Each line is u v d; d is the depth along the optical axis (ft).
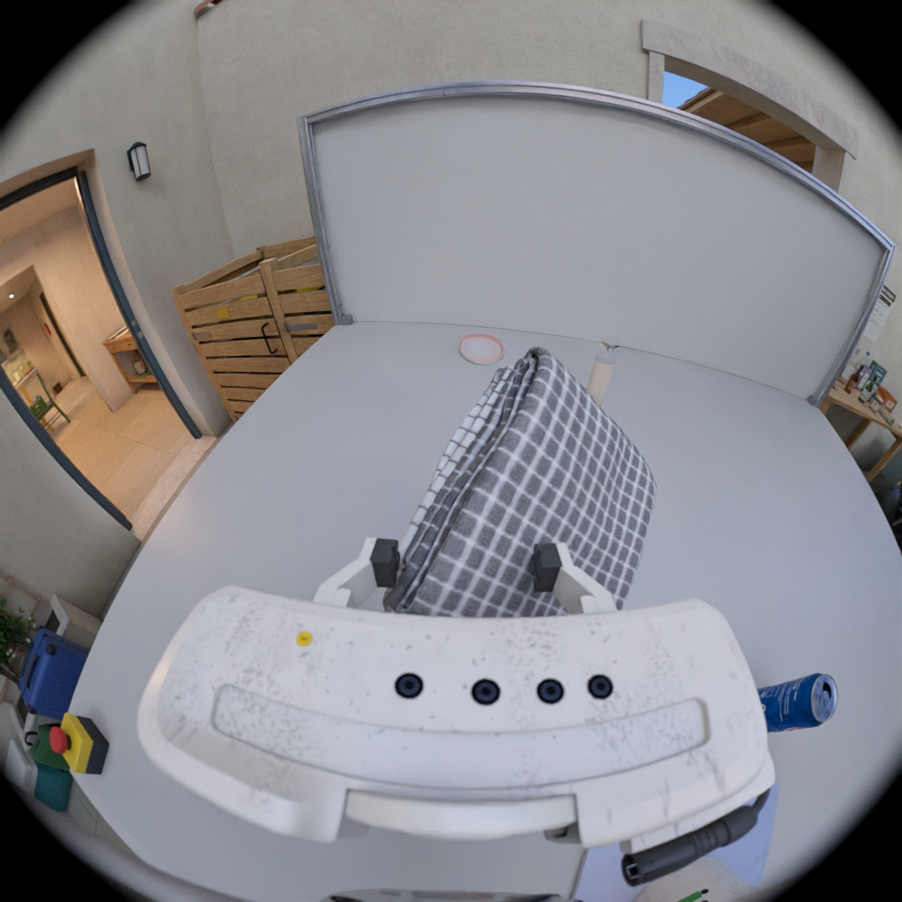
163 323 4.283
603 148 1.428
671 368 2.360
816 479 1.388
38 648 1.158
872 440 3.927
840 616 0.711
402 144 1.706
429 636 0.276
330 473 1.629
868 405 2.869
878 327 2.307
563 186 1.745
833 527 1.093
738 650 0.208
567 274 2.272
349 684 0.224
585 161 1.549
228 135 3.292
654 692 0.198
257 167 3.937
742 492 1.403
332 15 1.555
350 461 1.686
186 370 5.153
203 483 1.586
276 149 3.668
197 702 0.168
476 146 1.650
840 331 1.448
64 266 4.098
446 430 1.835
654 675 0.213
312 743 0.173
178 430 6.702
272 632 0.261
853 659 0.509
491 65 2.344
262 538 1.343
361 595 0.403
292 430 1.888
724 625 0.241
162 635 0.929
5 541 1.384
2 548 1.305
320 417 1.966
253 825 0.447
